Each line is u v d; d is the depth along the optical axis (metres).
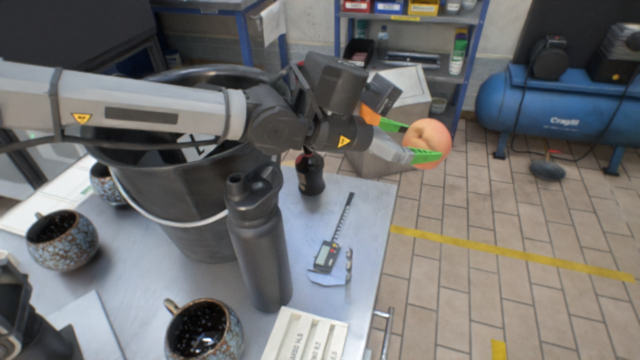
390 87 0.432
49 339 0.449
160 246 0.656
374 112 0.445
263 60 2.722
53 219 0.626
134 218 0.716
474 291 1.474
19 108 0.276
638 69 1.695
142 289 0.587
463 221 1.774
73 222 0.649
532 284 1.488
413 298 1.461
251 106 0.369
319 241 0.650
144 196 0.487
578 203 1.836
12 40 1.260
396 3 1.845
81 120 0.300
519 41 2.006
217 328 0.514
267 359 0.468
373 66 2.160
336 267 0.605
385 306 1.439
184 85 0.644
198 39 2.786
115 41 1.675
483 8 1.724
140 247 0.657
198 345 0.501
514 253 1.612
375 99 0.447
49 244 0.559
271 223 0.433
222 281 0.593
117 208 0.740
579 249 1.615
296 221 0.691
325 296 0.563
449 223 1.768
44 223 0.616
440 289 1.488
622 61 1.738
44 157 1.944
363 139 0.459
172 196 0.470
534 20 1.887
